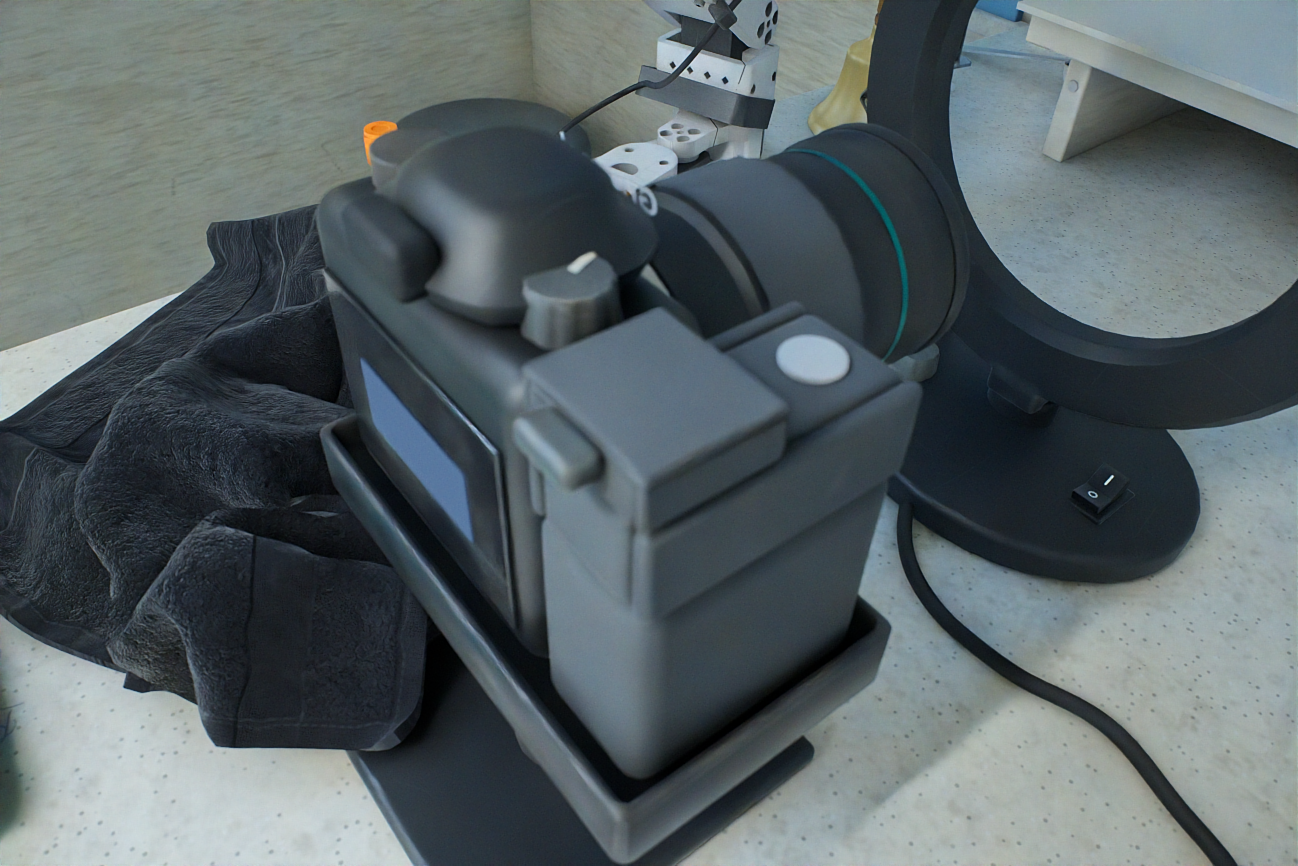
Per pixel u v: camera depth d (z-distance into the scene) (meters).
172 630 0.294
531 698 0.211
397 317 0.203
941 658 0.342
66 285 1.426
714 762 0.202
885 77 0.375
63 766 0.300
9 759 0.301
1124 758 0.315
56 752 0.303
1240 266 0.546
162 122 1.384
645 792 0.206
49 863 0.277
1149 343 0.343
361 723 0.298
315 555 0.302
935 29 0.350
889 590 0.364
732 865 0.285
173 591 0.281
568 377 0.159
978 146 0.648
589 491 0.160
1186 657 0.345
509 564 0.205
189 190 1.464
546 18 1.626
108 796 0.293
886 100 0.379
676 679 0.184
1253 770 0.312
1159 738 0.320
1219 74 0.497
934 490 0.380
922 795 0.303
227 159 1.474
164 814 0.290
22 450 0.363
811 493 0.175
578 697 0.207
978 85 0.726
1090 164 0.635
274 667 0.292
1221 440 0.434
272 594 0.292
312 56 1.467
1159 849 0.292
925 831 0.295
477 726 0.307
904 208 0.249
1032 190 0.604
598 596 0.175
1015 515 0.369
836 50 1.157
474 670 0.235
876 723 0.322
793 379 0.181
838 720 0.322
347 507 0.346
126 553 0.314
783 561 0.184
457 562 0.243
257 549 0.294
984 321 0.384
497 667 0.217
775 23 0.454
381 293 0.205
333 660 0.300
